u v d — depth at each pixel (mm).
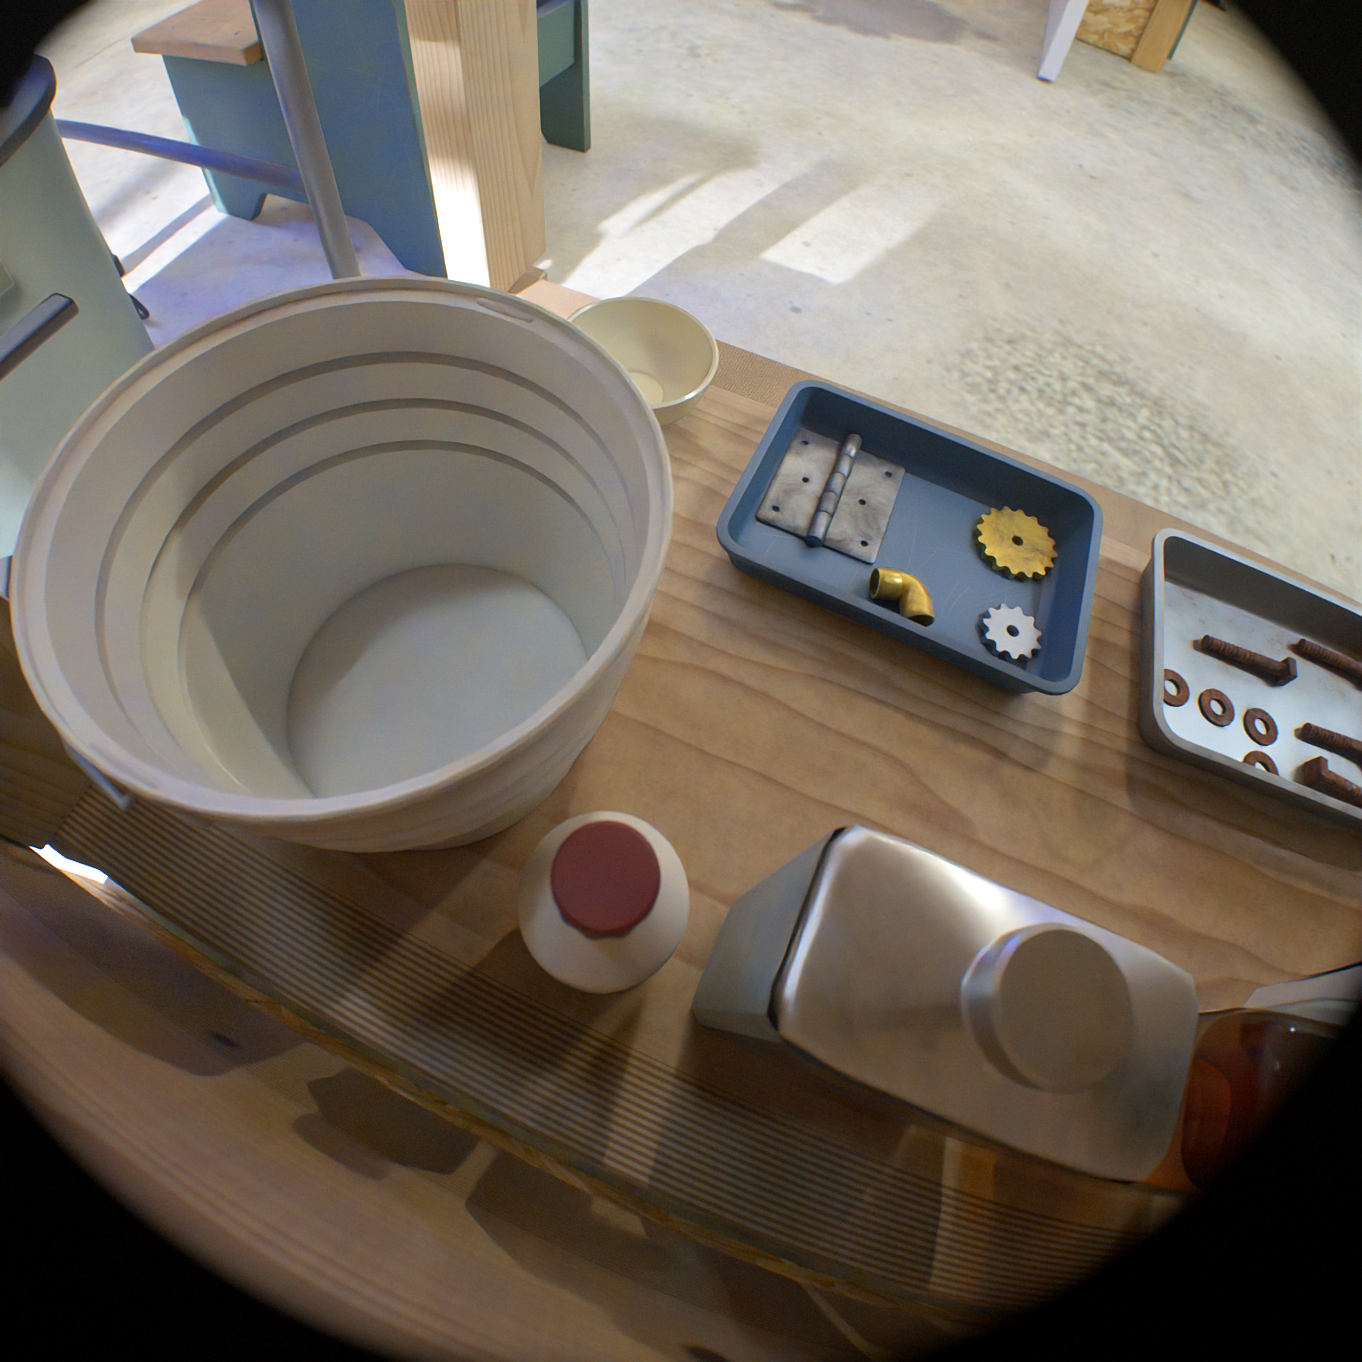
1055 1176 280
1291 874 358
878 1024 165
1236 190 1134
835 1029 165
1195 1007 172
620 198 901
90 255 447
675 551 440
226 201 817
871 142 1044
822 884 185
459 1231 171
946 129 1098
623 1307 164
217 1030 232
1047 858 358
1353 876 358
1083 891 350
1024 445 724
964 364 783
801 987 171
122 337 495
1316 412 814
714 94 1086
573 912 179
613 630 214
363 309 286
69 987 183
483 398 320
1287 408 810
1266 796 383
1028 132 1131
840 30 1297
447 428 339
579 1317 147
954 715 397
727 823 357
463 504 380
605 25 1214
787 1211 271
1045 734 395
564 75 874
